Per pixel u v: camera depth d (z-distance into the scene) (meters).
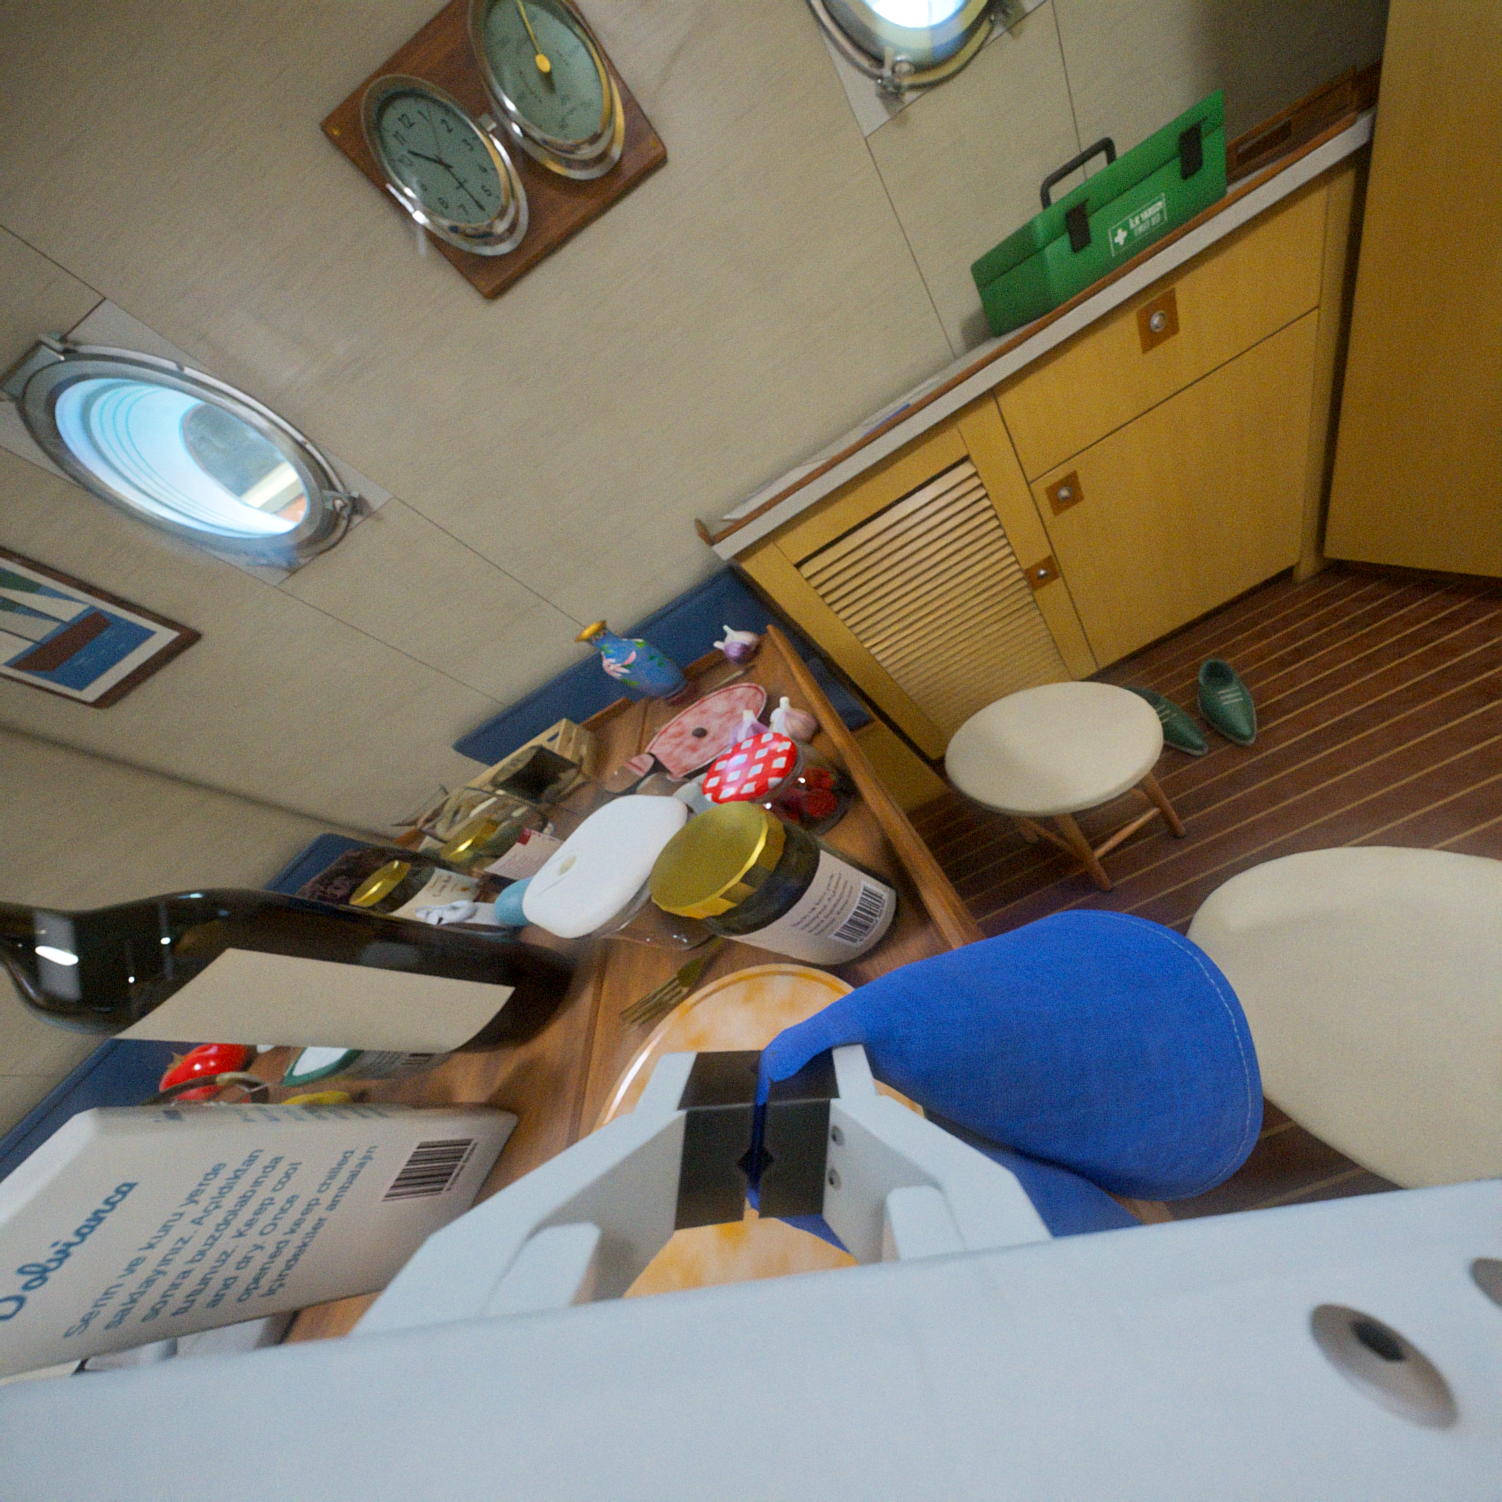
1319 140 0.649
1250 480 1.001
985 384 0.739
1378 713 0.923
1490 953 0.351
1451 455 0.838
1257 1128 0.141
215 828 1.171
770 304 0.896
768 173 0.789
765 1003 0.285
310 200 0.693
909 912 0.294
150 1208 0.211
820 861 0.235
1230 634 1.240
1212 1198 0.606
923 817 1.310
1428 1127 0.311
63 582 0.886
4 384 0.713
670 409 0.960
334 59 0.628
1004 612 1.066
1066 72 0.801
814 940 0.243
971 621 1.060
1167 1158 0.120
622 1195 0.050
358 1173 0.261
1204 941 0.445
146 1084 0.795
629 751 0.741
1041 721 0.742
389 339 0.801
